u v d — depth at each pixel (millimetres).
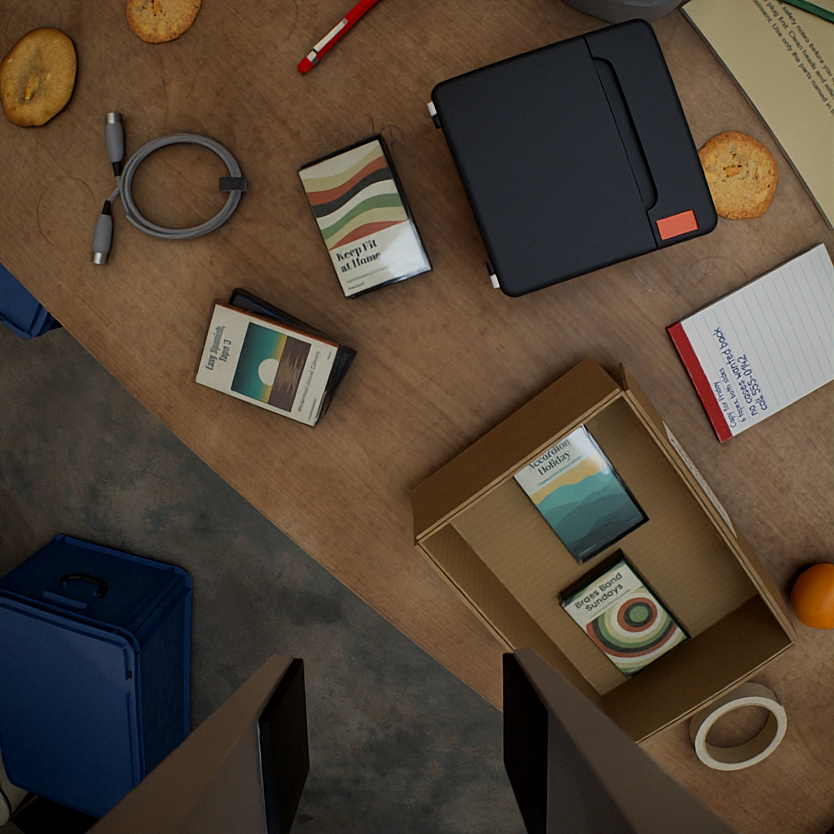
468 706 1549
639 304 506
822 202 465
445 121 379
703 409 522
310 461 561
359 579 586
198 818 58
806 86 443
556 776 83
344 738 1608
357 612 1505
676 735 605
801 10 427
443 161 491
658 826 52
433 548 490
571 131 374
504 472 459
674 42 451
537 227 391
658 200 380
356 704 1575
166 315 539
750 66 444
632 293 504
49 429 1458
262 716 89
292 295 527
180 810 57
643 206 382
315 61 472
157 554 1515
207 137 499
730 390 508
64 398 1434
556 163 380
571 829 74
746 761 581
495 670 600
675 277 498
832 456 522
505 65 368
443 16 462
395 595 587
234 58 481
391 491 562
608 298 507
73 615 1240
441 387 536
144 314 541
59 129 505
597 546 540
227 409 556
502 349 524
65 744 1312
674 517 544
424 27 465
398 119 485
